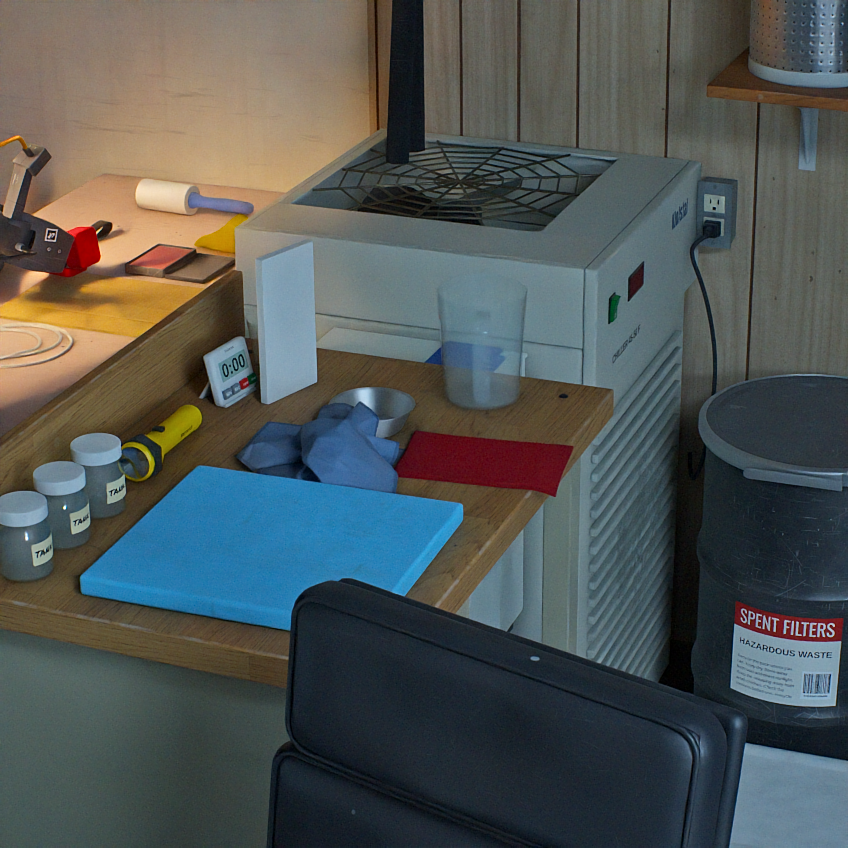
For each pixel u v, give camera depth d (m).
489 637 1.855
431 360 3.066
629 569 3.447
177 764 2.395
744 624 3.363
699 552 3.439
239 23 3.724
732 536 3.332
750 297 3.572
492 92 3.600
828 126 3.407
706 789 1.732
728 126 3.470
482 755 1.849
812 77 3.144
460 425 2.780
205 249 3.538
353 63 3.674
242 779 2.368
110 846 2.485
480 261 3.074
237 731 2.344
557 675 1.795
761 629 3.345
